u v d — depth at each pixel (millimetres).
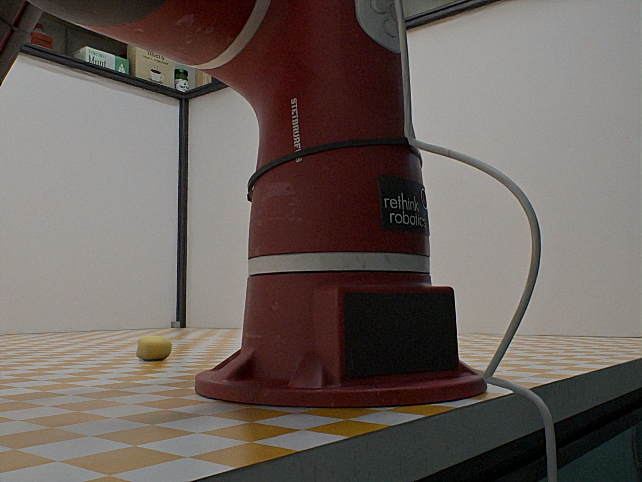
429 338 428
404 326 418
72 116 1623
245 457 254
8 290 1467
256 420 335
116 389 467
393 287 419
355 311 400
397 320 416
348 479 287
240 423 327
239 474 237
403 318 419
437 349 430
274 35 489
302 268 422
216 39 480
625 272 1107
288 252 428
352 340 396
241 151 1737
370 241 422
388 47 465
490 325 1253
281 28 487
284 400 378
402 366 414
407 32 1428
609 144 1139
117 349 910
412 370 417
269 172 452
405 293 422
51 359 745
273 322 427
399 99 463
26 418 348
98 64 1809
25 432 309
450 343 437
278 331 423
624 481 1692
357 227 421
